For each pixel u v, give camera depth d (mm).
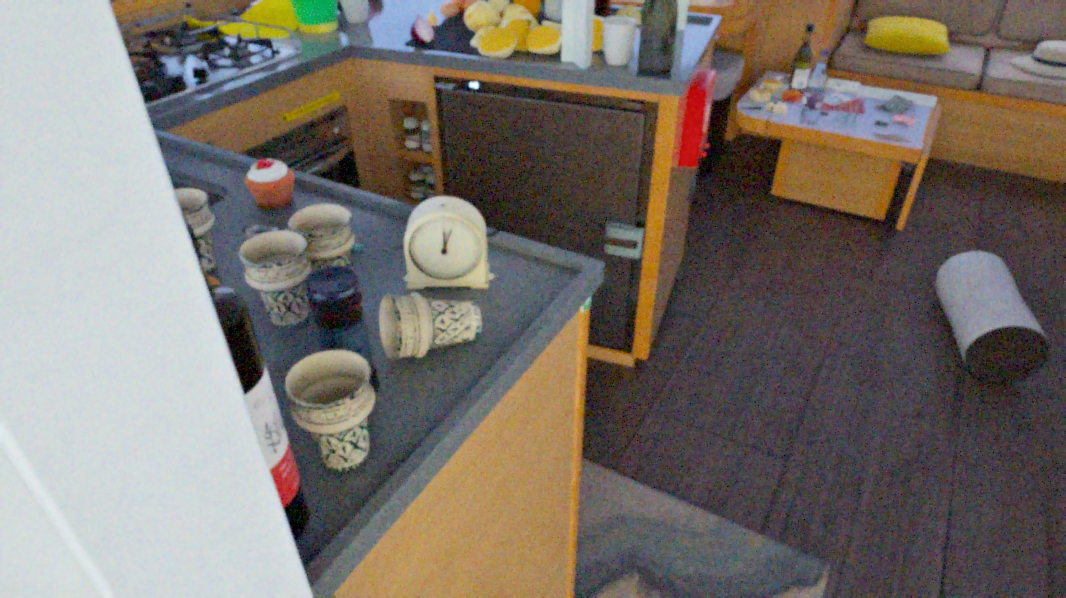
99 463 290
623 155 1754
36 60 227
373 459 715
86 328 268
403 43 1899
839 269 2665
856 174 2894
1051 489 1824
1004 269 2289
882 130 2766
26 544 298
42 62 228
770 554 1660
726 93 3076
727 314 2435
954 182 3260
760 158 3473
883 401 2087
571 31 1723
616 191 1817
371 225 1101
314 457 717
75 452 279
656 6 1605
